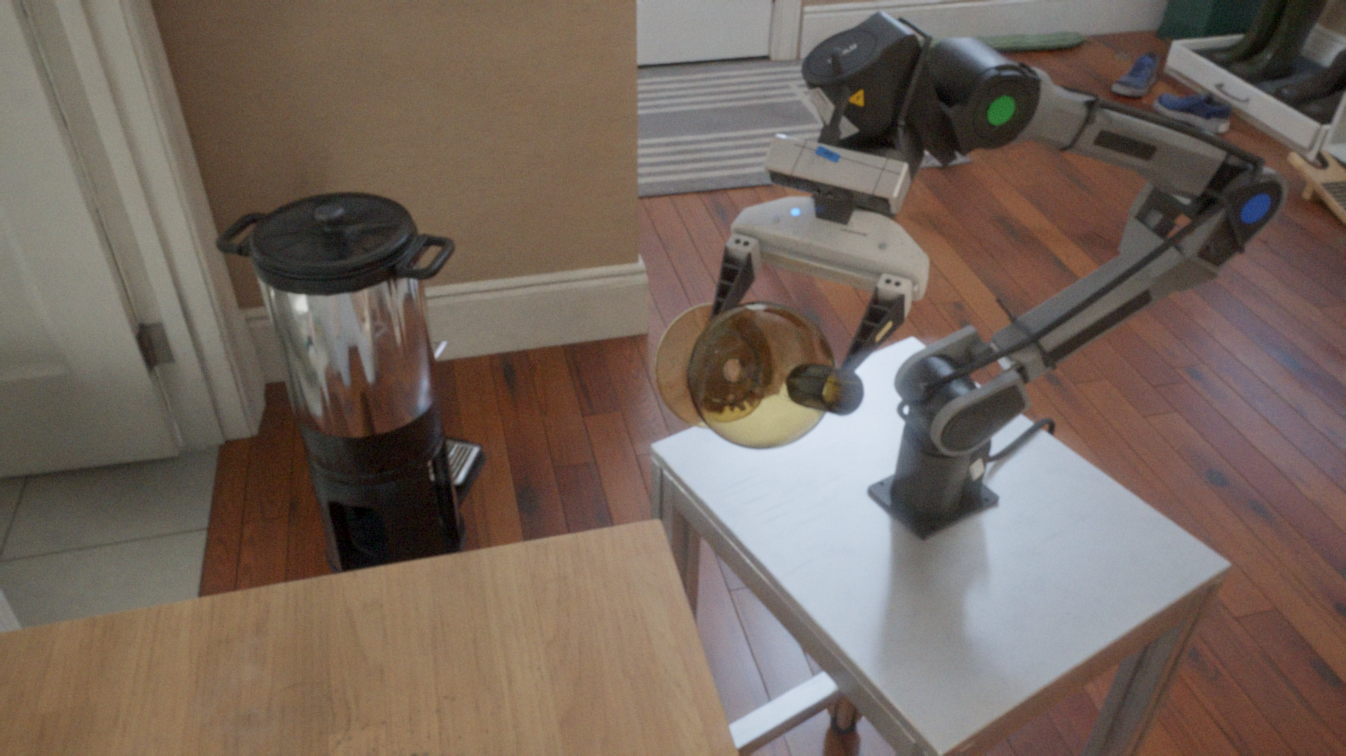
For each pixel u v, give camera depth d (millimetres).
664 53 3750
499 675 791
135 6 1662
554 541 900
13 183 1701
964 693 839
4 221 1740
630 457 2120
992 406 897
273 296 1490
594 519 1980
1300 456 2161
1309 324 2544
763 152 3227
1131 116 775
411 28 1941
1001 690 842
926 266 684
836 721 1618
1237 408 2282
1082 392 2316
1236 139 3376
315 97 1971
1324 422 2249
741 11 3730
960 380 914
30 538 1919
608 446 2145
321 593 851
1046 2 3992
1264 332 2514
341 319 1490
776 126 3382
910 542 968
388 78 1984
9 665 792
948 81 737
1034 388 2325
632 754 740
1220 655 1758
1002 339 922
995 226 2901
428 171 2113
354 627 824
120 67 1676
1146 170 821
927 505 973
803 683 1531
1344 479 2108
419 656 803
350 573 868
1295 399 2310
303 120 1991
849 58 698
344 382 1554
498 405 2244
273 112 1969
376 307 1504
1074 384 2340
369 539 1907
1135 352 2440
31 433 1979
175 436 2080
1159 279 893
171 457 2096
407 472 1699
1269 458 2154
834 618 896
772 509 999
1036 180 3127
